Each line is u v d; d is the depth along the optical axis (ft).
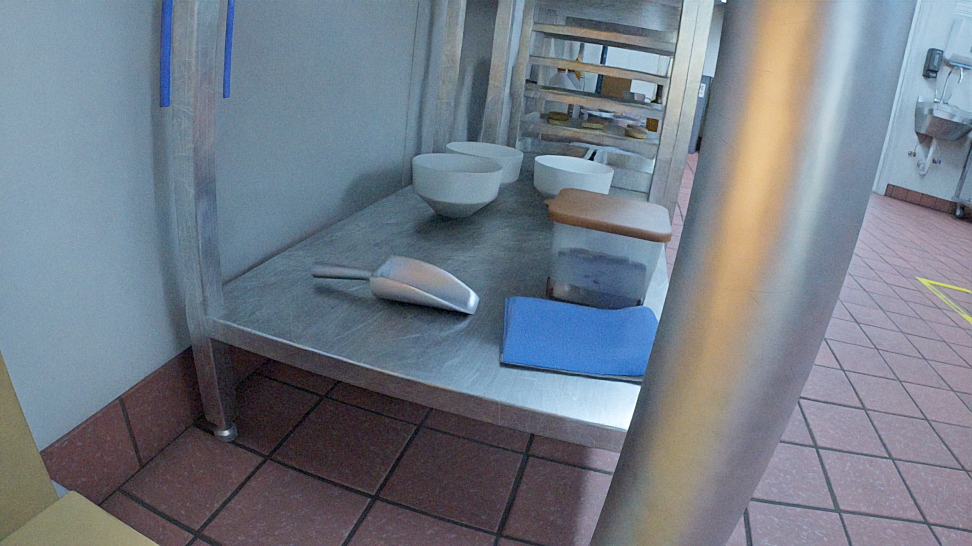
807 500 2.198
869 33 0.259
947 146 12.180
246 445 2.171
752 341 0.342
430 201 3.223
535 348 1.950
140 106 1.611
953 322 4.591
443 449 2.367
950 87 11.647
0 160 1.143
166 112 1.747
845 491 2.247
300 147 2.730
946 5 11.001
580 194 2.589
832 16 0.261
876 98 0.275
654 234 2.159
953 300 5.266
